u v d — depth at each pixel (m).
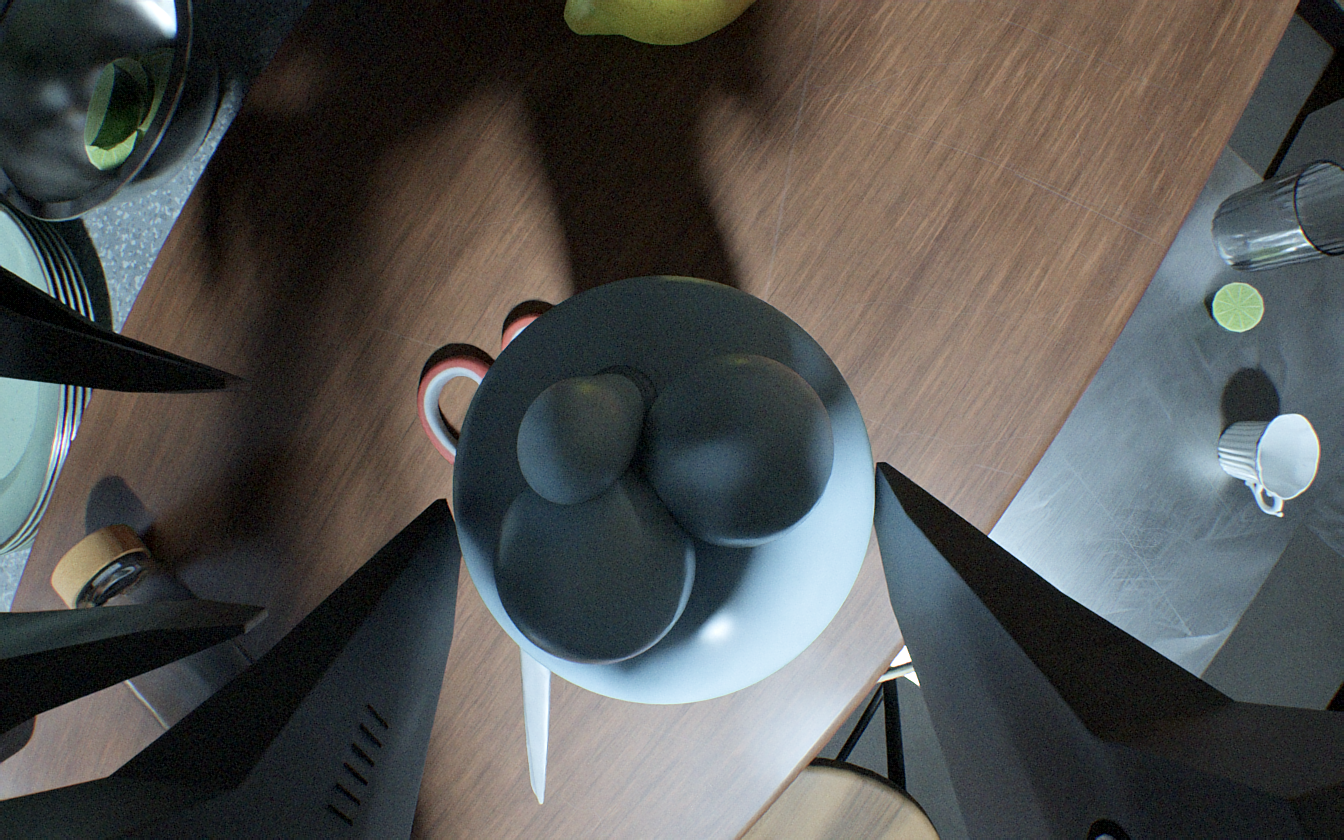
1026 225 0.265
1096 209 0.261
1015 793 0.068
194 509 0.304
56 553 0.315
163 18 0.336
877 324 0.273
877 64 0.266
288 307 0.293
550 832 0.298
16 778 0.331
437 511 0.103
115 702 0.318
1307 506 0.457
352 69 0.284
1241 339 0.456
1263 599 1.159
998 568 0.077
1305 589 1.149
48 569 0.317
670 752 0.291
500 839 0.301
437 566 0.100
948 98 0.264
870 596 0.279
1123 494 0.472
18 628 0.103
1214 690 0.055
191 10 0.282
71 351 0.086
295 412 0.296
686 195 0.276
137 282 0.359
